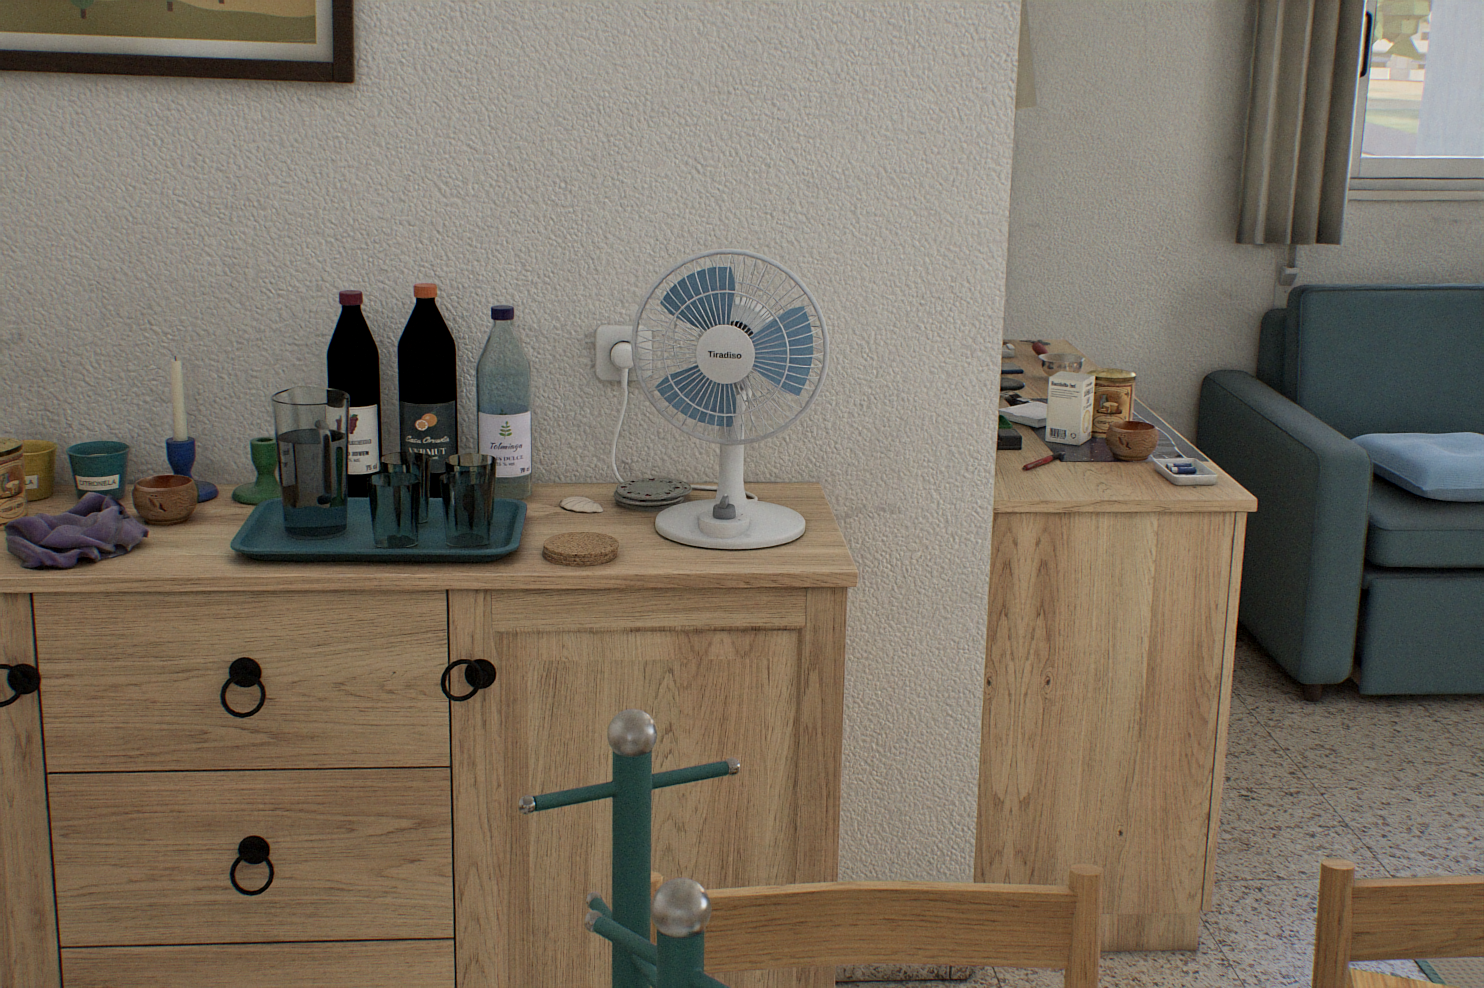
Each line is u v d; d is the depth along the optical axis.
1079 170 4.985
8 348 2.907
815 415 3.020
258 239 2.890
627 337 2.956
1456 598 4.417
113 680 2.599
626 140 2.889
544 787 2.684
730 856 2.731
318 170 2.870
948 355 3.009
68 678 2.594
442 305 2.935
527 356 2.964
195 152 2.851
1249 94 4.889
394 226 2.899
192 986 2.724
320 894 2.701
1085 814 3.320
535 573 2.589
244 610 2.586
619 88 2.868
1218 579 3.224
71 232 2.869
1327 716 4.443
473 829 2.692
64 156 2.840
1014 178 4.978
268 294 2.912
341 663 2.615
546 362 2.968
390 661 2.619
